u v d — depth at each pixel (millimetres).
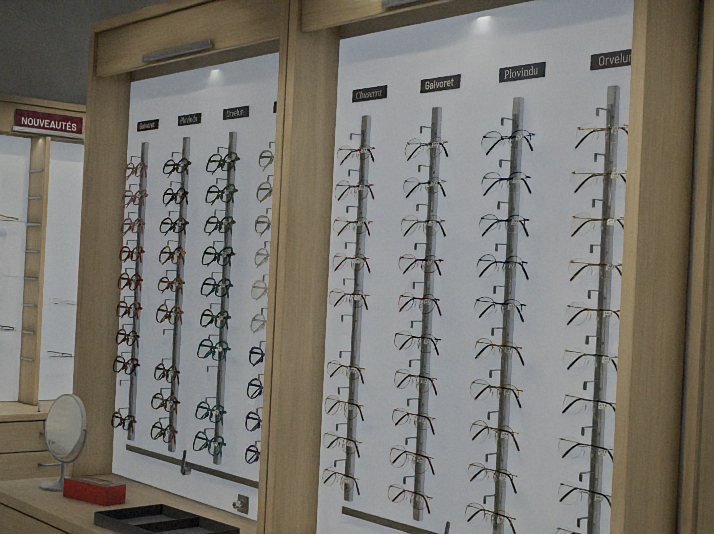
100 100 3407
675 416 1967
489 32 2335
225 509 2992
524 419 2222
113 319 3454
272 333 2647
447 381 2387
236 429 2968
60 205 5265
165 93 3310
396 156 2536
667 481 1957
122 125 3457
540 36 2230
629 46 2067
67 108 5093
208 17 2934
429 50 2469
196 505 3057
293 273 2637
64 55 5293
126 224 3388
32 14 5187
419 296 2462
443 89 2423
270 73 2916
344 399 2640
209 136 3122
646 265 1902
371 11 2441
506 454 2242
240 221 2992
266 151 2848
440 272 2363
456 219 2386
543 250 2203
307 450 2677
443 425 2391
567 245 2158
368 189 2605
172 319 3231
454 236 2388
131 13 3220
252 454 2909
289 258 2629
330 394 2679
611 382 2068
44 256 5046
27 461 4771
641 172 1886
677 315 1963
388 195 2552
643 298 1899
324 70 2680
